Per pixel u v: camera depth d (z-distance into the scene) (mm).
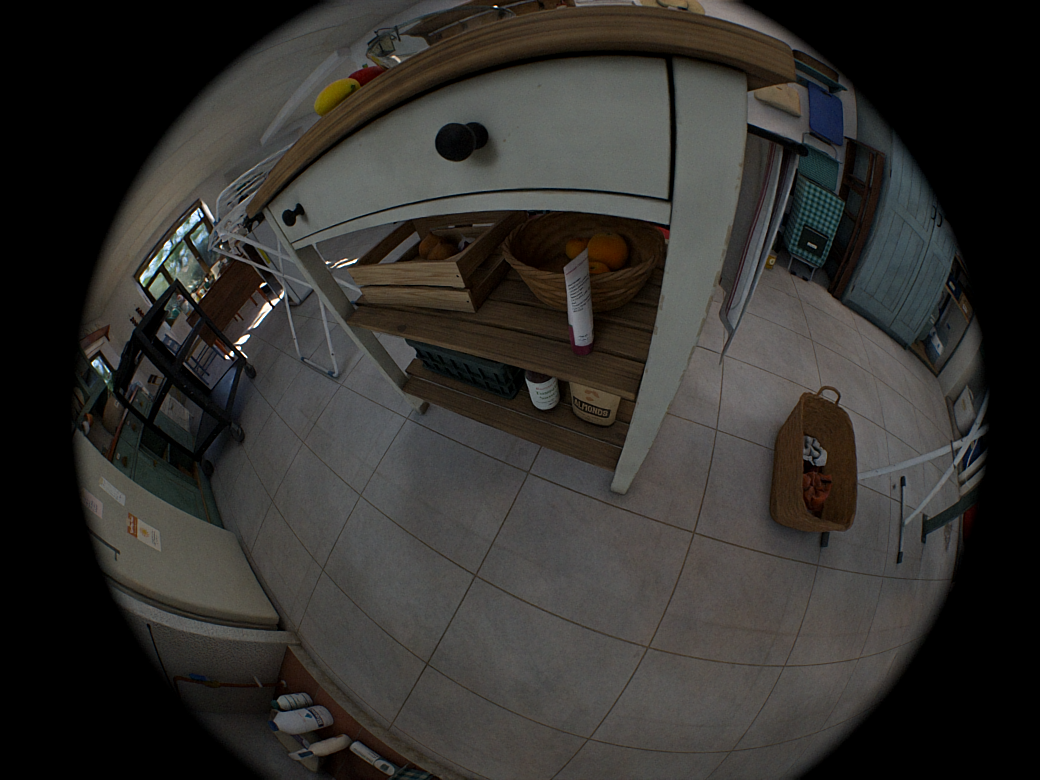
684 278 194
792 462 546
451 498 818
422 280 471
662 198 150
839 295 936
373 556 749
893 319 643
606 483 768
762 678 347
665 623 539
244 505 921
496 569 693
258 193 227
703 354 928
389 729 410
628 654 515
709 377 876
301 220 310
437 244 594
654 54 59
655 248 406
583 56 74
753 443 731
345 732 334
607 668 504
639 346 401
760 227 186
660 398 336
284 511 874
